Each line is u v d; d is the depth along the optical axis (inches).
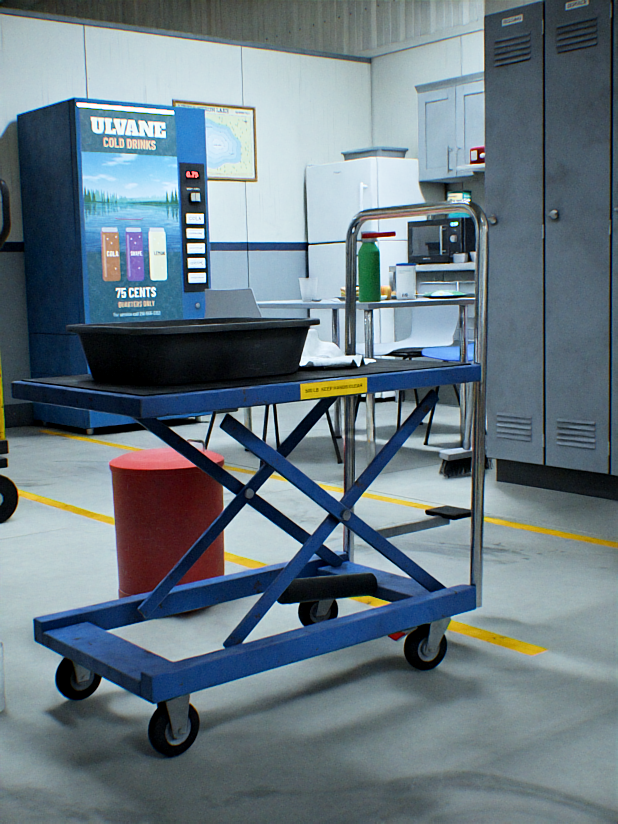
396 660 96.67
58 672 87.97
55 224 247.11
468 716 83.98
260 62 300.70
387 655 98.01
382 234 101.68
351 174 293.60
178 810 70.17
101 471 198.71
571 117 159.51
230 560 132.77
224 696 89.28
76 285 242.10
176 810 70.18
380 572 102.46
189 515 111.65
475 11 292.83
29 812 70.41
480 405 93.27
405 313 290.47
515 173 168.38
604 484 163.32
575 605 111.36
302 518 155.26
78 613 89.38
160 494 110.68
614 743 78.51
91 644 83.98
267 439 233.60
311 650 83.15
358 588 96.59
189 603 95.89
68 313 246.21
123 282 245.92
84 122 237.26
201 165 256.16
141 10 418.80
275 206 307.37
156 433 91.43
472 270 271.01
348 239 104.81
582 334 161.52
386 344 243.17
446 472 183.52
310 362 88.60
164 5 406.91
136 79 277.70
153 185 248.84
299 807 70.16
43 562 134.17
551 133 162.47
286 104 307.15
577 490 167.24
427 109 291.66
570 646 99.16
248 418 217.35
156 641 103.45
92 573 128.46
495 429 176.17
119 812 70.10
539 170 164.77
